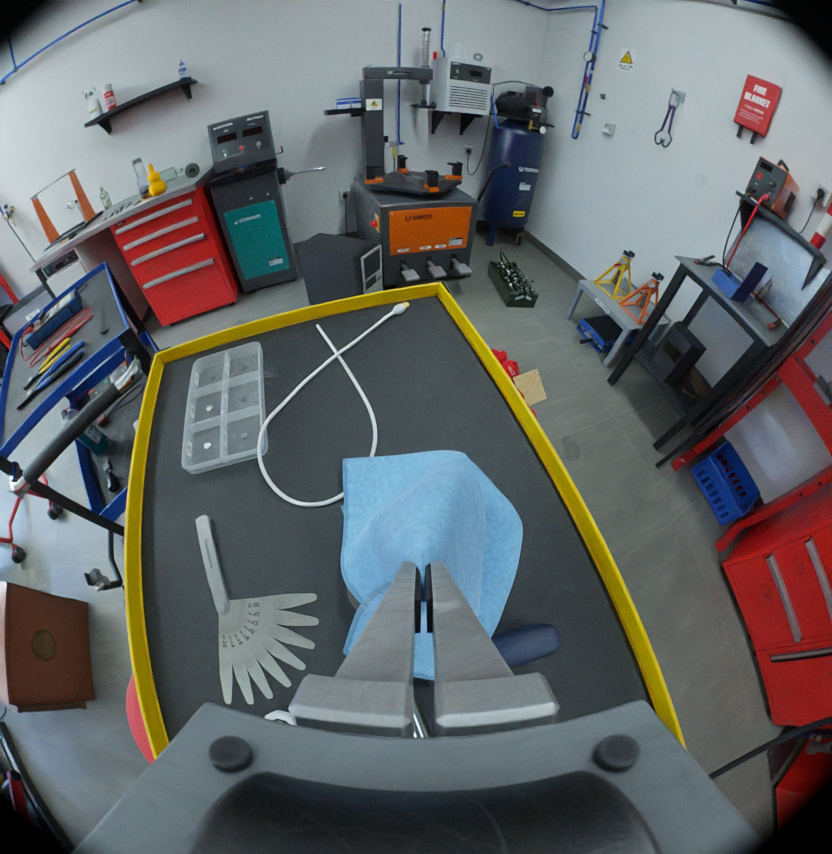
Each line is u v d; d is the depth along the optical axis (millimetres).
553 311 1873
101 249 1255
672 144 928
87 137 833
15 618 395
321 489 289
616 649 200
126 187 1272
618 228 1576
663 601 893
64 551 889
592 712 169
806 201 427
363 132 1535
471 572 176
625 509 1131
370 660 58
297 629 216
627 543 1048
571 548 258
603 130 1253
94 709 525
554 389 1491
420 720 161
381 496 276
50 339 450
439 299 461
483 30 1090
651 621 855
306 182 1847
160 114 1010
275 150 1567
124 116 883
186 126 1166
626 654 195
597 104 1187
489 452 315
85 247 1092
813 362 658
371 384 362
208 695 172
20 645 362
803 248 542
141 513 260
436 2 883
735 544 980
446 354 392
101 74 557
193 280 1578
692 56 466
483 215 2228
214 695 173
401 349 396
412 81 1396
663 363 1184
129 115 898
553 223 2128
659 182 1139
